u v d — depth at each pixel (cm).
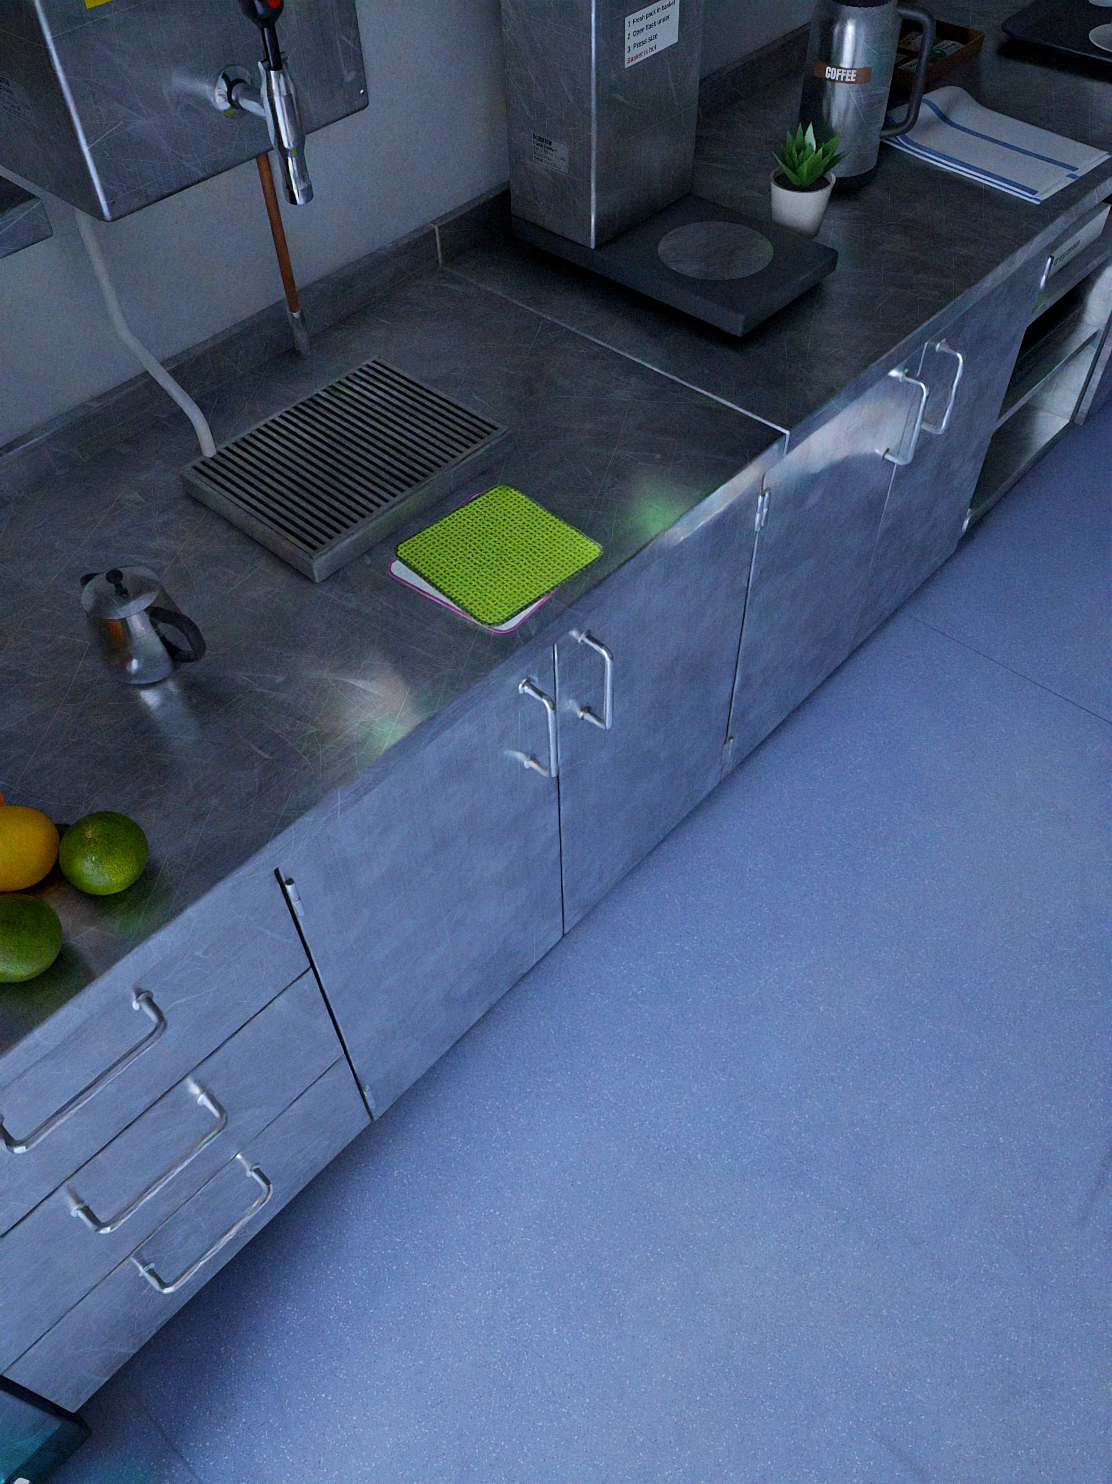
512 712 135.4
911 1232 171.4
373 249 165.3
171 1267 143.7
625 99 155.0
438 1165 179.0
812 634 201.1
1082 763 225.3
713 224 170.5
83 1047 107.3
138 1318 144.1
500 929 165.8
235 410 151.7
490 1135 181.8
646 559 135.2
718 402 150.5
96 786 113.2
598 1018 193.9
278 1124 145.3
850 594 205.3
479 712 129.7
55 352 137.3
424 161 163.9
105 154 107.7
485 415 149.8
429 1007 161.4
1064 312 240.2
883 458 181.9
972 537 266.9
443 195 169.8
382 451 140.3
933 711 234.3
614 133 156.8
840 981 197.2
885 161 191.5
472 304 166.6
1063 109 202.3
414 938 146.8
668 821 195.5
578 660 141.0
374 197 160.6
